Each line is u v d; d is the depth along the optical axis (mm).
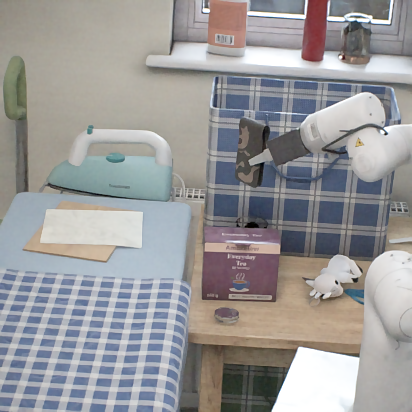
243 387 2575
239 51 2805
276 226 2557
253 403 2593
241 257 2352
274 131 2461
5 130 2901
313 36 2780
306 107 2663
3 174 2953
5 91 2620
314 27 2770
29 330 2015
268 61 2791
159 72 2821
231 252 2346
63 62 2819
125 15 2763
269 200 2530
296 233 2562
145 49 2797
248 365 2550
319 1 2742
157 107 2860
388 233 2723
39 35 2792
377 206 2527
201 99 2847
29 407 1811
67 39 2794
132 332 2027
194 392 3103
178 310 2100
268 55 2834
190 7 2871
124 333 2024
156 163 2558
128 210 2463
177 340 2011
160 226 2413
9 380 1874
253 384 2571
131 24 2772
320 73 2771
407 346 1863
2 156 2932
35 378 1884
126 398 1845
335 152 2135
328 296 2386
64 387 1866
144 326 2043
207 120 2870
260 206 2537
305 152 2142
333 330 2312
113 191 2554
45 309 2082
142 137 2530
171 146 2903
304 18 2789
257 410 2600
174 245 2339
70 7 2760
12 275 2185
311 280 2433
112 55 2807
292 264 2556
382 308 1777
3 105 2872
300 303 2402
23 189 2849
